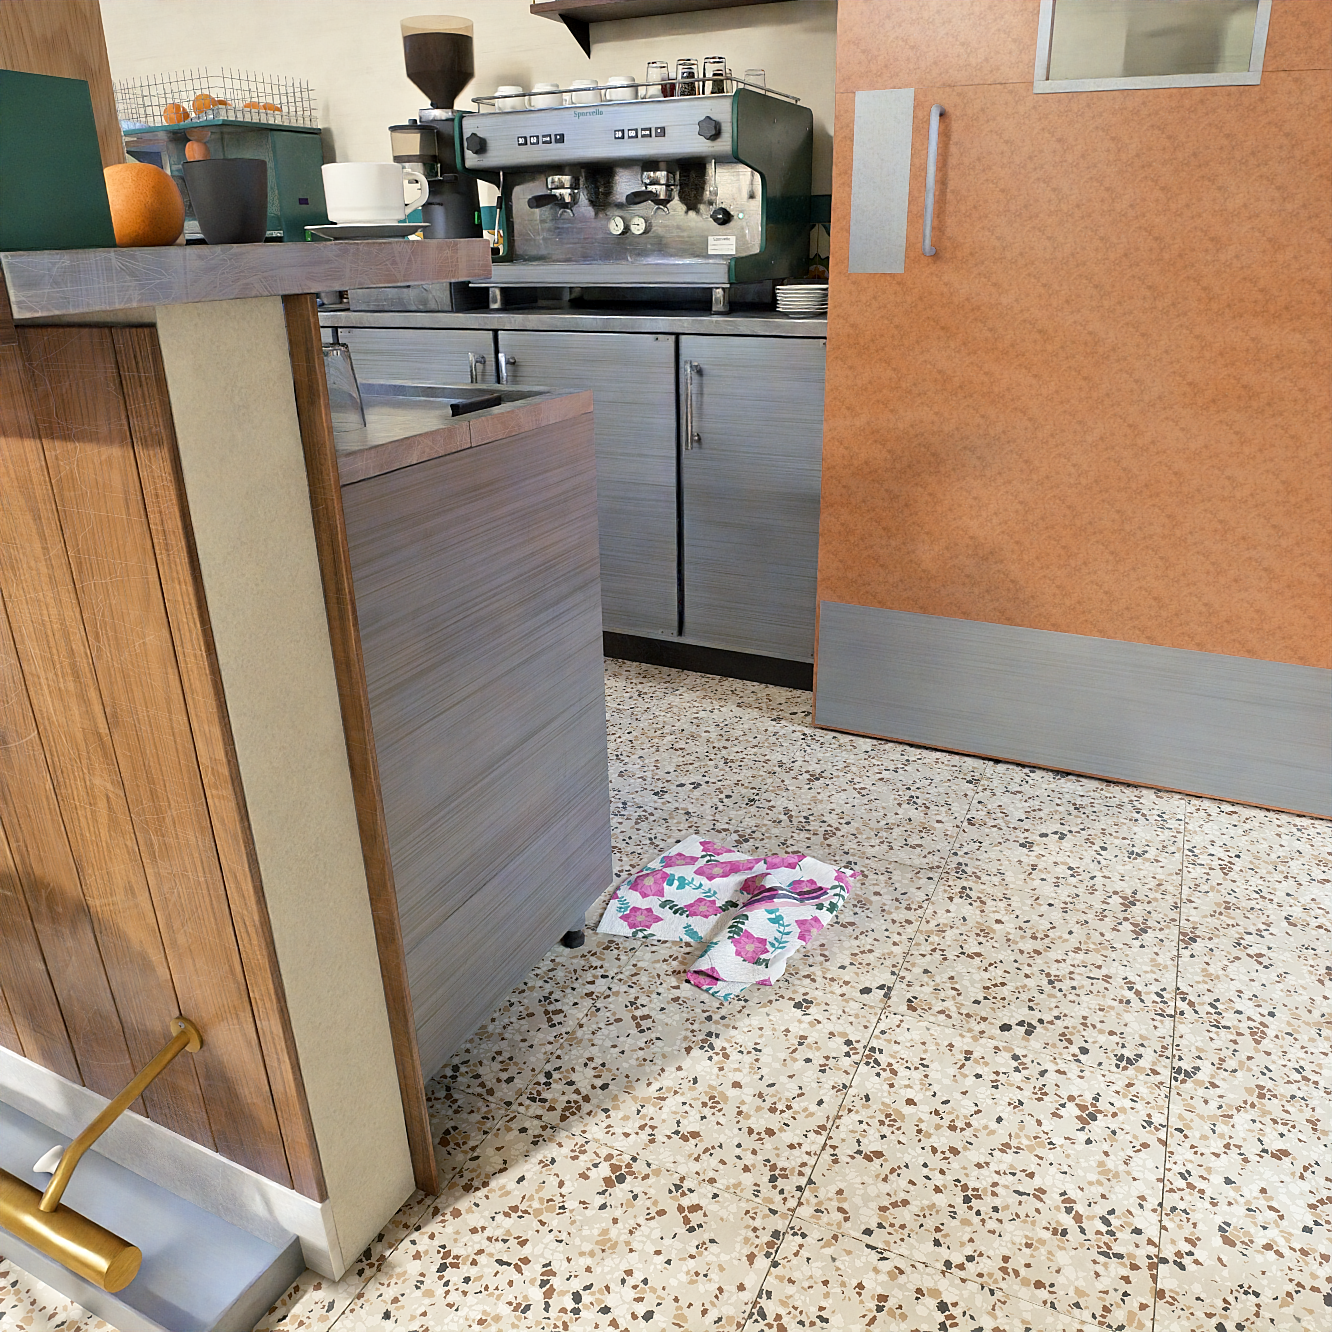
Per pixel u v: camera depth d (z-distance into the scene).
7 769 1.067
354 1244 1.167
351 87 3.175
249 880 0.944
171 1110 1.178
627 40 2.768
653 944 1.710
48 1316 1.105
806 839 2.000
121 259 0.699
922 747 2.350
